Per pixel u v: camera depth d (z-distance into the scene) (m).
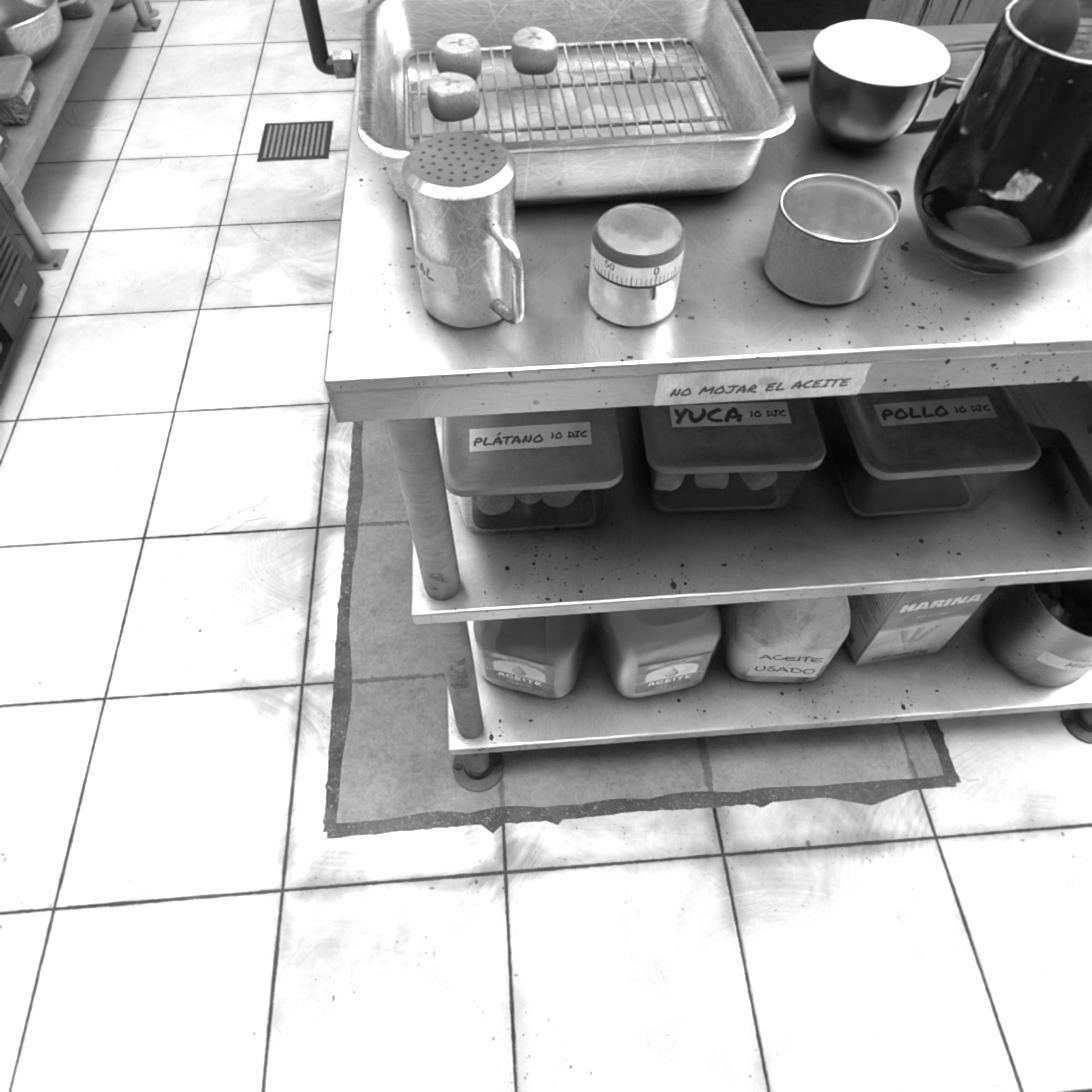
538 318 0.572
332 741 1.331
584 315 0.574
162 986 1.133
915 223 0.634
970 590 1.072
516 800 1.278
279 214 2.142
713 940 1.166
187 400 1.763
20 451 1.682
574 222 0.635
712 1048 1.092
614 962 1.150
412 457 0.647
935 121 0.665
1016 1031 1.103
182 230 2.103
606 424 0.838
